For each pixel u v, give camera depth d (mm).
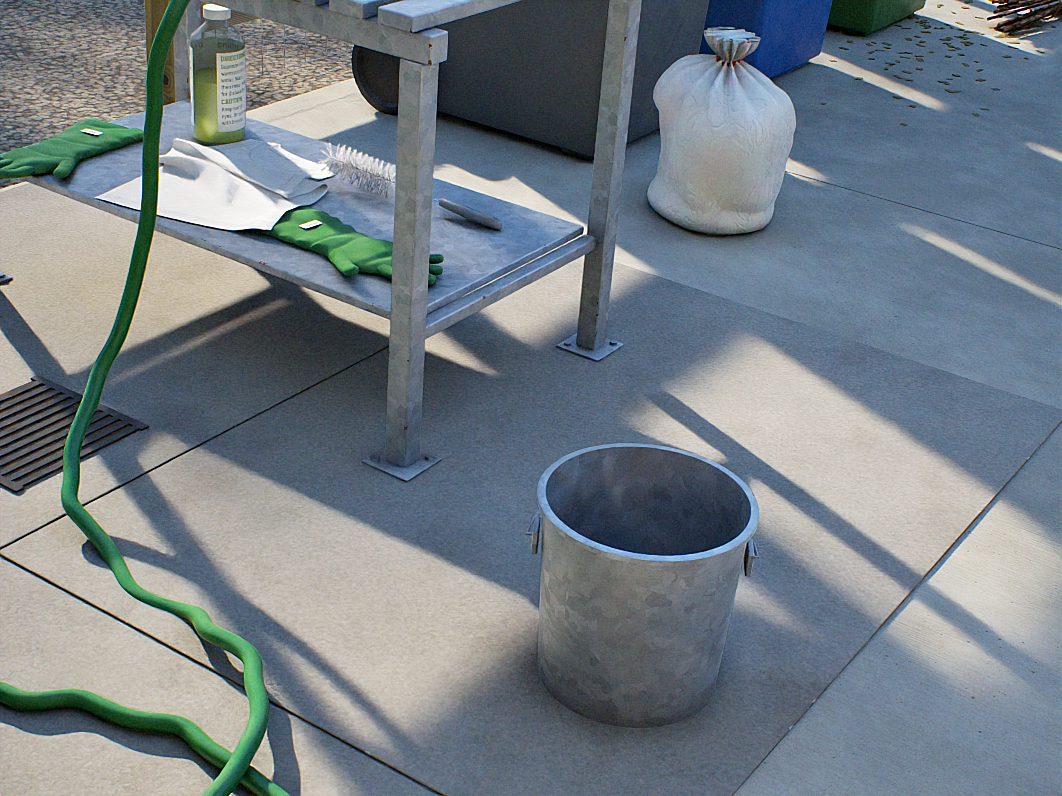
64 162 2567
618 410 2457
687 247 3056
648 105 3511
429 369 2529
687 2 3486
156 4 3447
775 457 2366
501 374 2532
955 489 2324
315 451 2282
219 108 2701
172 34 2009
